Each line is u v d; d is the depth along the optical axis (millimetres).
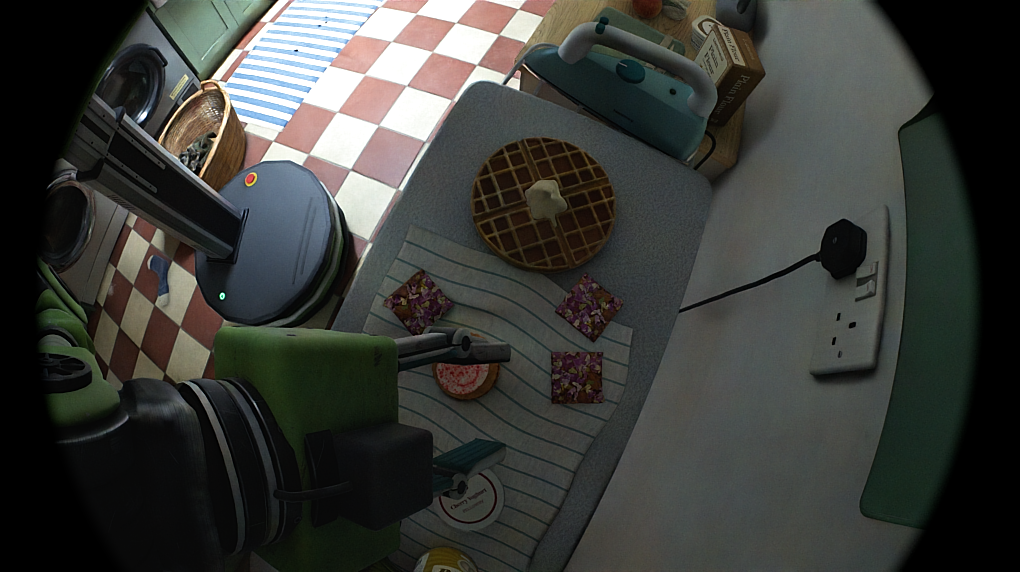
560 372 493
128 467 72
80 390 64
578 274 523
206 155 1344
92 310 1297
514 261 505
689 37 780
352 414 149
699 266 760
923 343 130
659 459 569
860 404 235
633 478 624
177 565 82
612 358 505
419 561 431
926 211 143
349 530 143
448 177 540
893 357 213
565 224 521
